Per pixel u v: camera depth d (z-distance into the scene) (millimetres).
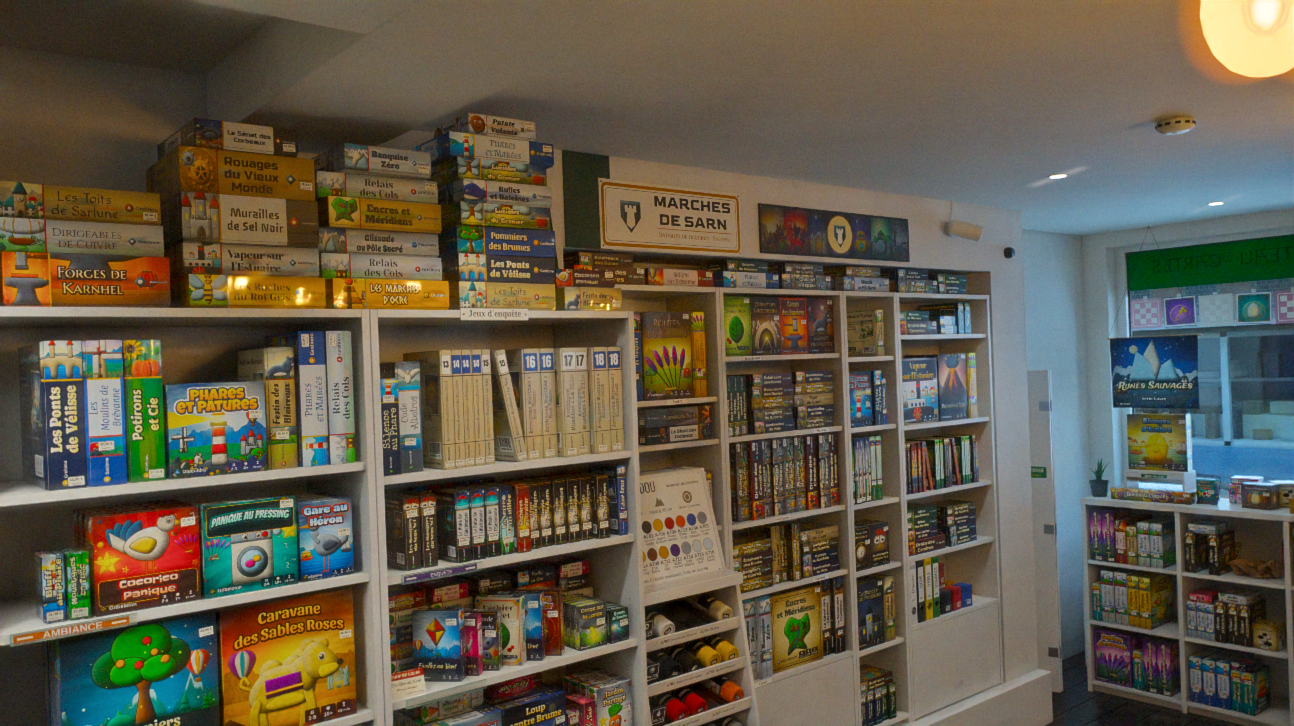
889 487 4353
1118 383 5974
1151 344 5817
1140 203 4894
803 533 3948
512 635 2632
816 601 3971
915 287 4439
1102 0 2021
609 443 2814
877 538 4243
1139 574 5216
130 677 2027
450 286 2531
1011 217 4926
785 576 3897
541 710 2660
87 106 2350
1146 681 5138
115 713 2008
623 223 3361
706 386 3629
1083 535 5353
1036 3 2024
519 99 2596
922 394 4468
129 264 2023
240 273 2202
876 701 4183
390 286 2383
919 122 3019
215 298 2127
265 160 2253
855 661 4087
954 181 4073
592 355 2786
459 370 2523
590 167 3280
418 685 2438
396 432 2409
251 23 2165
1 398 2204
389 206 2422
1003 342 4853
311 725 2262
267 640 2206
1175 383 5721
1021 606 4901
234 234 2171
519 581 2819
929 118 2973
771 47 2244
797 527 3912
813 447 3999
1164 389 5764
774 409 3858
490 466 2557
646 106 2714
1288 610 4606
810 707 3908
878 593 4229
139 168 2418
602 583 2976
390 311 2380
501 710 2590
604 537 2797
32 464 2060
